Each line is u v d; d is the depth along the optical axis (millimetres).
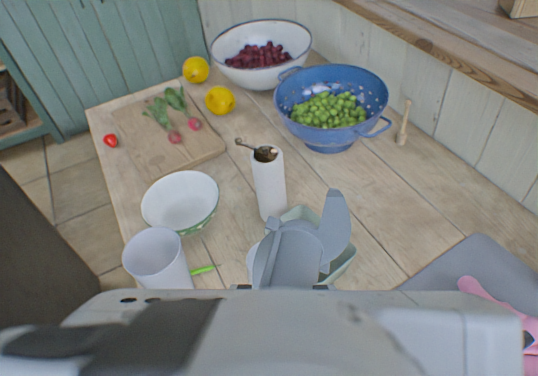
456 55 649
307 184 791
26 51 1899
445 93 774
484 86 681
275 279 258
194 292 201
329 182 789
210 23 2080
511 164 696
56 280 1150
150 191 740
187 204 775
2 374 90
